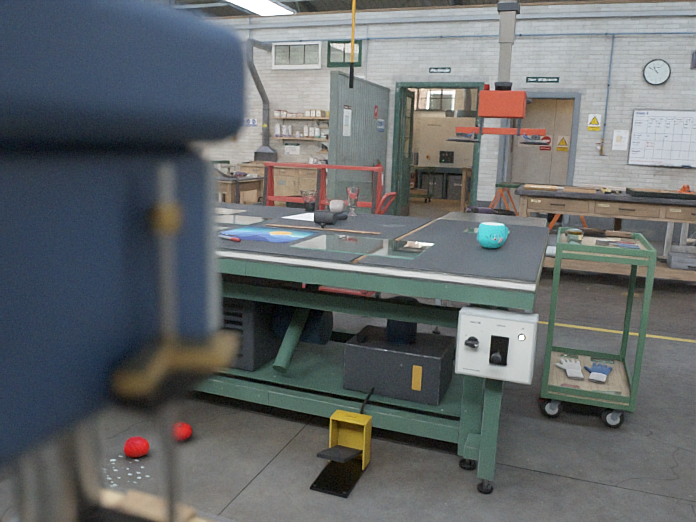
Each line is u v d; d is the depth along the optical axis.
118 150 0.295
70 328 0.270
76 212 0.267
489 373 2.013
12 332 0.240
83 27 0.234
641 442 2.625
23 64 0.210
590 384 2.868
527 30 9.056
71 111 0.236
